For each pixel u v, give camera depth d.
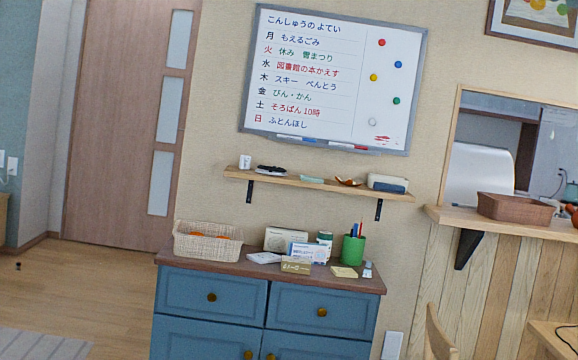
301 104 2.329
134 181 4.838
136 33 4.688
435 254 2.426
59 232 4.878
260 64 2.305
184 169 2.361
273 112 2.330
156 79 4.740
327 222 2.403
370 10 2.302
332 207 2.396
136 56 4.712
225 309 2.067
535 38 2.321
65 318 3.366
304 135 2.345
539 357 2.081
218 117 2.339
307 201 2.390
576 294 2.468
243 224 2.395
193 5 4.674
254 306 2.066
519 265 2.443
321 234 2.299
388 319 2.462
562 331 2.060
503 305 2.463
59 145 4.792
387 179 2.300
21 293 3.607
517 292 2.458
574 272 2.455
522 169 4.714
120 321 3.465
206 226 2.293
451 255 2.429
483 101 4.818
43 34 4.186
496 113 4.504
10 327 3.110
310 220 2.400
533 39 2.308
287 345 2.090
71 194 4.837
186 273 2.047
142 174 4.833
